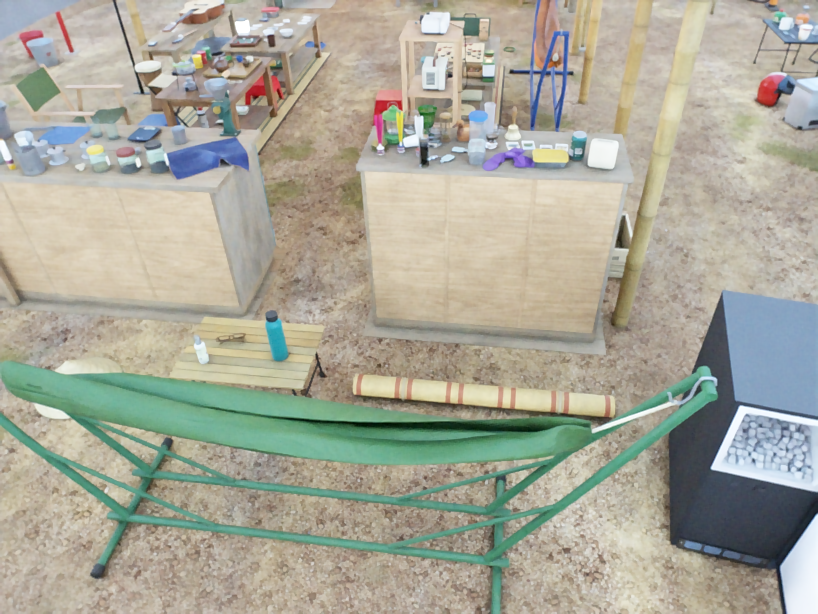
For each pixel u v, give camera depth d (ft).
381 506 8.708
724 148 16.806
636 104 19.202
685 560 8.007
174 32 20.758
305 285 12.611
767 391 6.448
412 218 9.968
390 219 10.038
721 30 24.564
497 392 9.837
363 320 11.745
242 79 16.868
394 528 8.446
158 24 26.990
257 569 8.047
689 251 13.205
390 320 11.453
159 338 11.490
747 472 6.953
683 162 16.251
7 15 15.039
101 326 11.787
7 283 11.988
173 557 8.200
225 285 11.457
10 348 11.376
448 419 6.784
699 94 19.689
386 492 8.879
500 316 11.017
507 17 26.587
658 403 6.288
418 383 10.016
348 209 14.835
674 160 16.347
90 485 7.999
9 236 11.425
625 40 23.901
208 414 7.034
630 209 14.543
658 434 6.052
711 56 22.322
